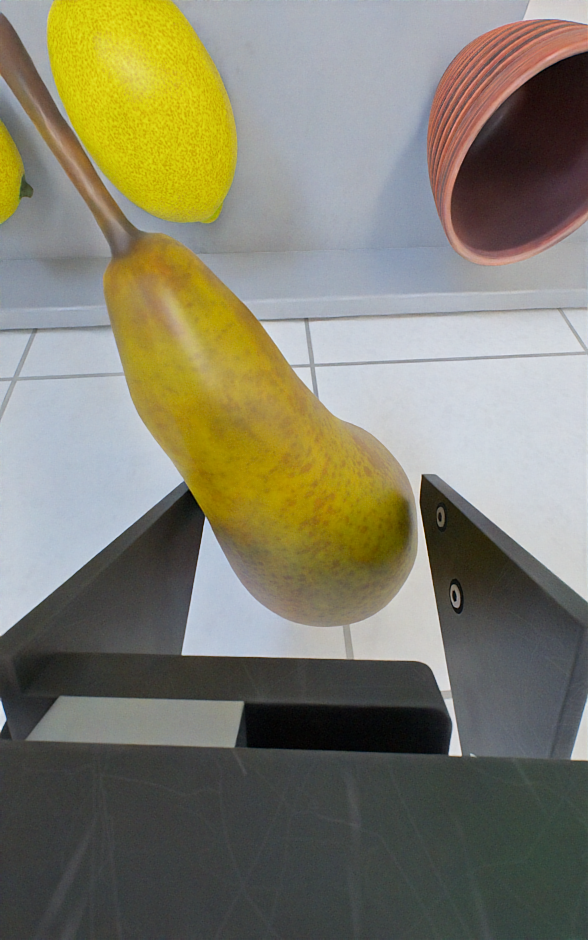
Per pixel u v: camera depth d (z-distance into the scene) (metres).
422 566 0.182
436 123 0.179
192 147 0.169
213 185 0.188
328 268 0.267
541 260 0.275
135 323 0.064
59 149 0.057
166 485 0.203
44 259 0.268
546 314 0.279
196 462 0.079
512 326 0.272
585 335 0.268
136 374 0.070
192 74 0.156
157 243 0.063
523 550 0.066
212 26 0.180
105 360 0.250
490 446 0.219
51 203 0.240
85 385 0.239
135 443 0.217
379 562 0.101
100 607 0.060
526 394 0.239
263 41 0.185
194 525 0.108
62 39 0.145
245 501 0.084
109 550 0.068
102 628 0.061
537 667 0.056
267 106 0.207
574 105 0.178
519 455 0.216
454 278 0.263
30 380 0.240
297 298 0.250
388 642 0.165
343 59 0.193
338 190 0.245
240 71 0.194
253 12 0.177
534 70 0.131
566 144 0.186
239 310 0.072
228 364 0.069
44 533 0.189
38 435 0.219
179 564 0.096
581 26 0.135
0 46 0.051
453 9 0.181
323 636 0.166
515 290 0.257
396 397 0.237
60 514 0.194
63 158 0.057
